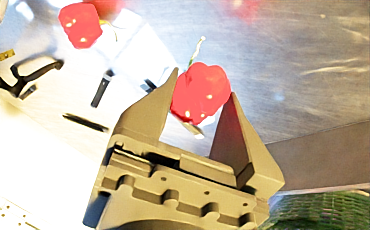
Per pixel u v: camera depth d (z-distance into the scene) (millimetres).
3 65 423
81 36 228
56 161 646
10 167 569
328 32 178
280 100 255
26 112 577
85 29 230
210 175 118
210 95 161
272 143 313
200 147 393
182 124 346
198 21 216
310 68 210
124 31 256
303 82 225
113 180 111
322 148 251
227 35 217
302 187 242
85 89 380
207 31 221
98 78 343
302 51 200
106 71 323
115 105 385
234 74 250
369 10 152
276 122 284
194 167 118
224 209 120
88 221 166
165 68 280
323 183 227
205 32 223
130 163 111
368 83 196
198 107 171
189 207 117
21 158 591
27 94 467
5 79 470
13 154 581
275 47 208
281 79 233
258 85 250
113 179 111
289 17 182
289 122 275
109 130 467
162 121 130
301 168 257
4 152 569
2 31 335
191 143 393
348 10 158
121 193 108
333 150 239
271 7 181
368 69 186
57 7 259
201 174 116
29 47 343
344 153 227
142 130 119
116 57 294
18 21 302
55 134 619
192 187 111
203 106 167
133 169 110
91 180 692
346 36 174
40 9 270
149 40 254
